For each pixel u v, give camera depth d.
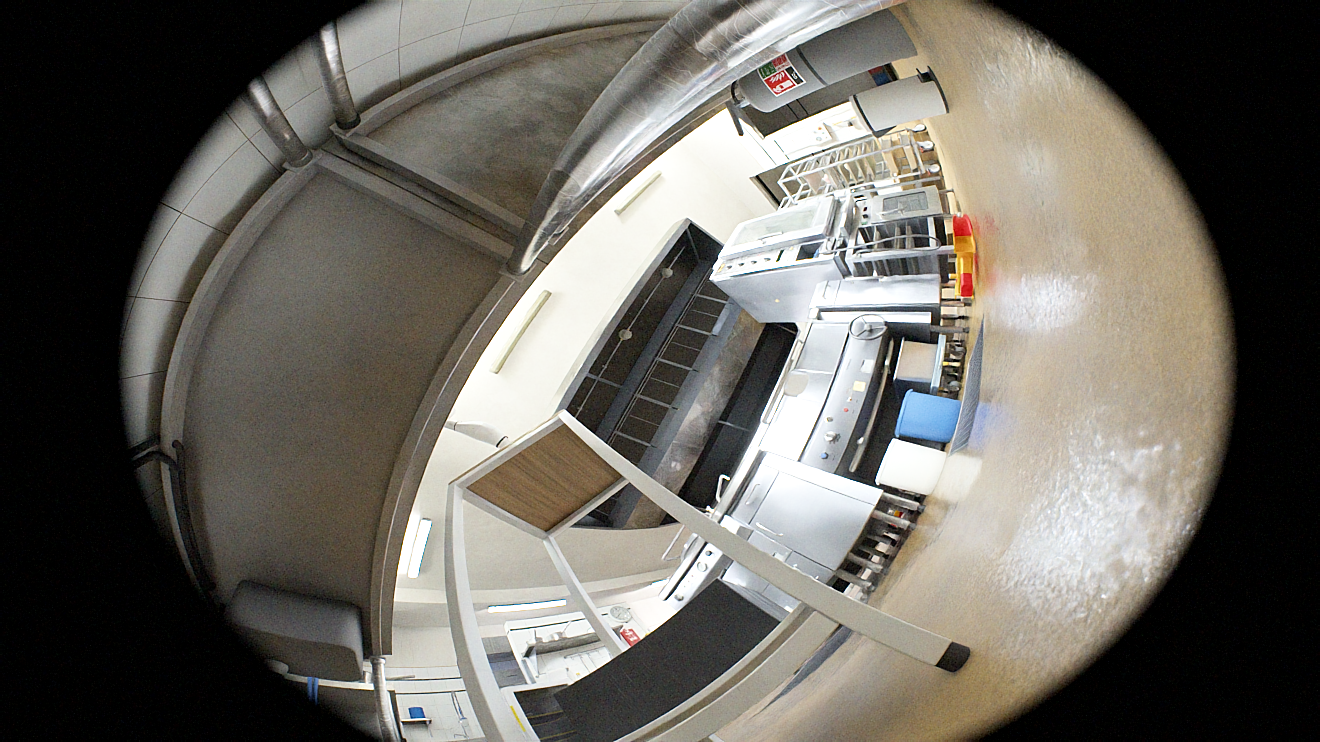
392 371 0.434
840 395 1.230
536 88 0.421
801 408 1.377
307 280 0.283
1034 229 0.166
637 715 0.096
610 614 2.205
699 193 3.645
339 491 0.349
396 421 0.446
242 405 0.206
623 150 0.150
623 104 0.100
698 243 2.681
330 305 0.328
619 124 0.117
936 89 0.273
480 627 2.235
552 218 0.260
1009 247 0.282
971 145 0.300
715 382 2.665
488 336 0.558
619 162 0.277
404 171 0.324
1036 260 0.182
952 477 0.543
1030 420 0.187
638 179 2.981
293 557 0.221
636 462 2.407
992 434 0.324
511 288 0.570
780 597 0.847
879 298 1.255
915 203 1.251
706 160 3.517
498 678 1.207
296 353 0.292
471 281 0.510
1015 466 0.188
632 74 0.079
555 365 2.847
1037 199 0.133
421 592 1.809
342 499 0.351
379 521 0.373
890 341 1.266
